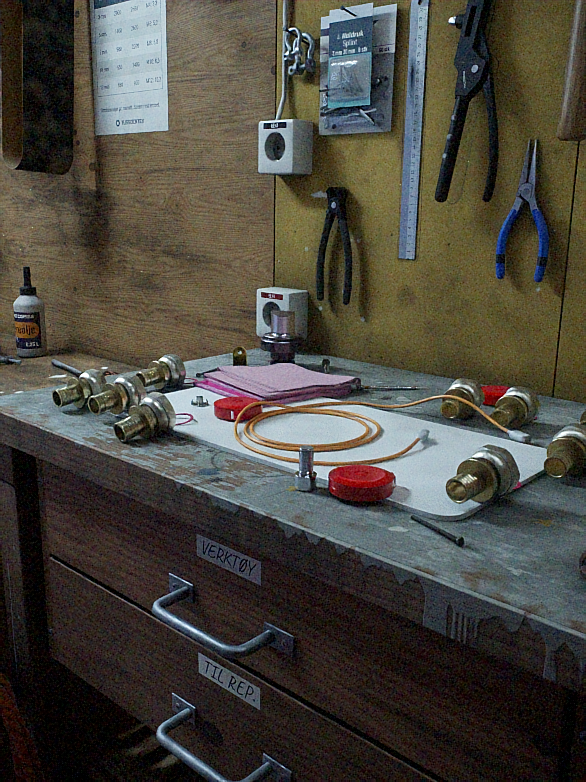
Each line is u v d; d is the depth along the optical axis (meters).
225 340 1.287
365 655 0.541
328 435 0.742
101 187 1.444
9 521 0.862
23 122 1.339
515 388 0.797
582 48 0.788
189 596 0.666
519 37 0.870
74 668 0.834
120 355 1.496
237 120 1.182
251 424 0.762
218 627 0.649
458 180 0.951
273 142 1.108
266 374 0.934
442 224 0.977
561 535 0.538
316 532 0.538
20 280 1.701
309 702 0.597
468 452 0.699
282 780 0.624
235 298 1.253
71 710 1.235
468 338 0.980
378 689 0.538
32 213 1.620
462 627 0.466
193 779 0.912
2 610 1.109
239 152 1.191
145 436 0.739
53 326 1.642
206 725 0.686
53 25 1.348
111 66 1.361
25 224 1.647
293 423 0.780
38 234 1.619
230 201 1.223
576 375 0.894
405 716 0.525
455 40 0.922
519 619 0.438
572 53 0.796
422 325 1.023
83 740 0.987
